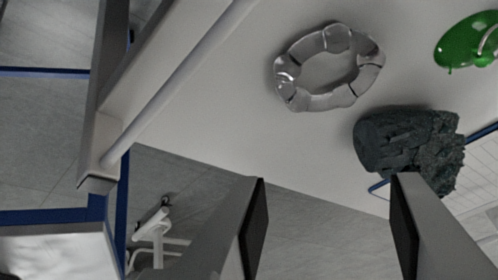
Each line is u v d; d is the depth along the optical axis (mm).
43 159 1711
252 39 255
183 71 205
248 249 100
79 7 1121
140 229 2254
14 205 2009
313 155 390
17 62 1254
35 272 591
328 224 2862
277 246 3119
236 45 257
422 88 323
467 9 259
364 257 3739
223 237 95
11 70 1035
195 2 226
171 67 266
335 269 3965
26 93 1371
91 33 1200
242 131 339
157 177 1971
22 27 1150
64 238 503
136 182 1984
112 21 360
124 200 878
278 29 251
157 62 260
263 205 123
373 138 324
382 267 4163
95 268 613
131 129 241
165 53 255
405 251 95
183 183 2059
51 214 504
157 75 270
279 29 251
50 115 1482
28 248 514
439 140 330
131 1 1128
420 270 88
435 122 322
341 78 299
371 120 324
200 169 1963
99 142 280
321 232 2986
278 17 243
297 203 2474
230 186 2159
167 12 231
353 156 403
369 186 469
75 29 1180
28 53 1230
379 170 337
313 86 302
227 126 330
